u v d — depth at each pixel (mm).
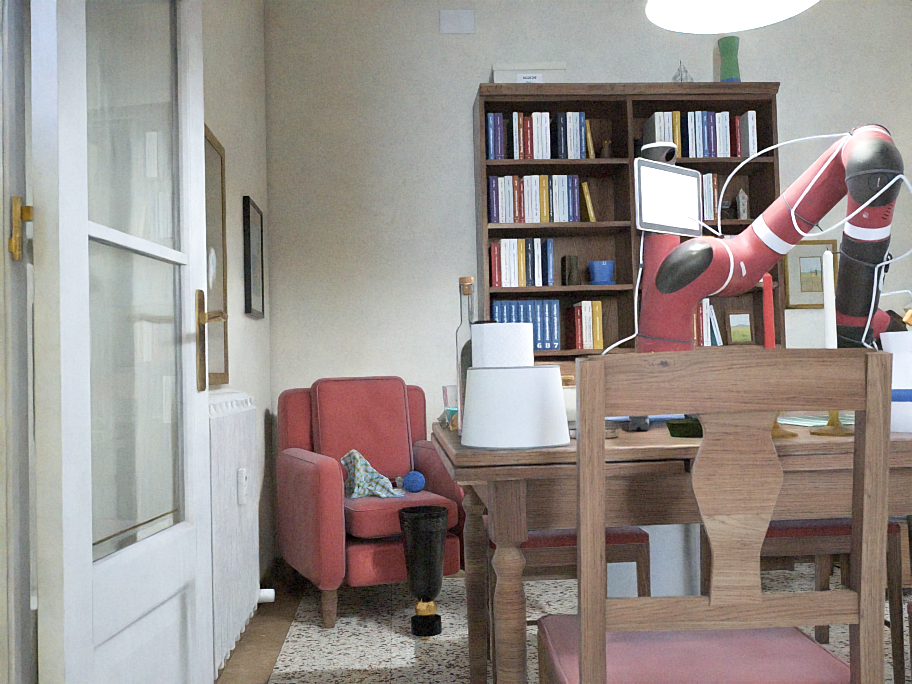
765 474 1143
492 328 1753
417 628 3024
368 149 4053
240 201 3290
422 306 4045
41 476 1268
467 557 2290
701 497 1145
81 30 1360
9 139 1279
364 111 4058
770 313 1675
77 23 1348
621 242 3976
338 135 4046
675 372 1134
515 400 1553
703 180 3853
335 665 2742
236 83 3264
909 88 4232
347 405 3630
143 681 1523
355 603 3470
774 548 2393
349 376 4012
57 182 1279
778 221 2035
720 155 3868
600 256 4081
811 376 1138
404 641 2967
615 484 1621
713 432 1136
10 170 1279
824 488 1647
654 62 4154
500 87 3755
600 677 1175
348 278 4027
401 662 2754
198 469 1801
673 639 1413
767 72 4189
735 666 1283
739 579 1159
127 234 1516
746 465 1141
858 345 1983
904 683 2389
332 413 3599
